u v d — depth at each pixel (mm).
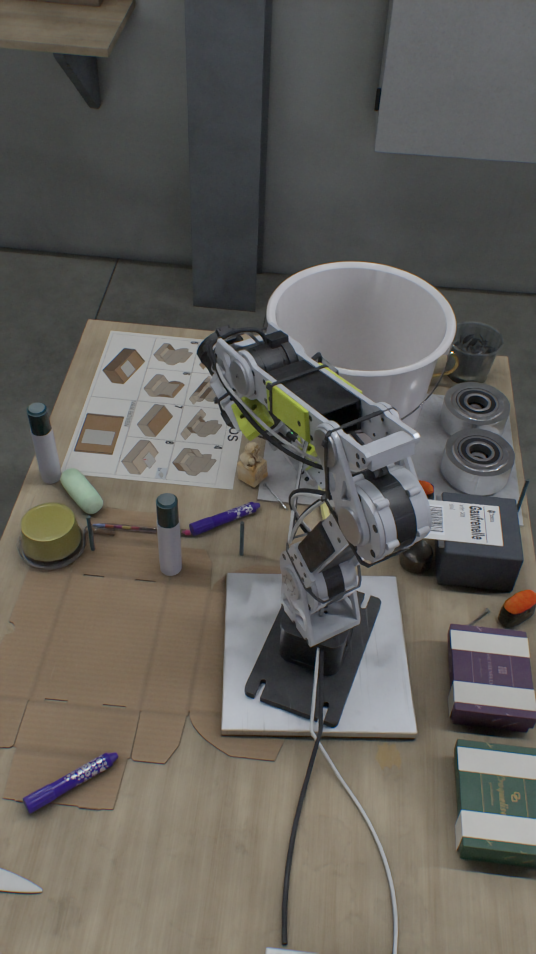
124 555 1363
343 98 2935
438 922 1025
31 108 3062
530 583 1358
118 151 3136
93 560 1354
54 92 3016
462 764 1111
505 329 3217
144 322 3171
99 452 1514
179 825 1088
